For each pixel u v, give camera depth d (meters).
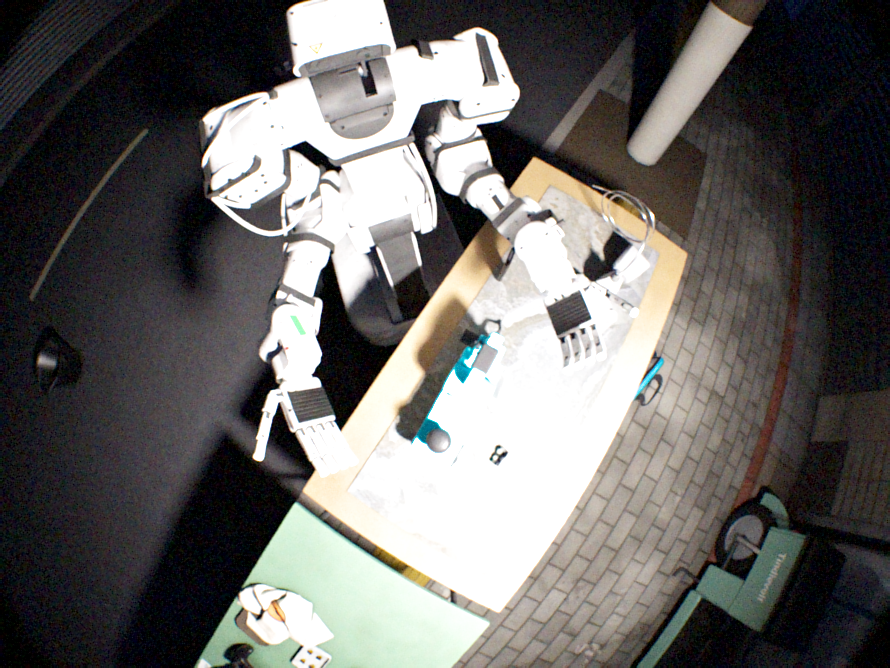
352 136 0.466
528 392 0.819
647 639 1.204
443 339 0.854
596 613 1.271
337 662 0.636
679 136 1.987
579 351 0.547
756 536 1.078
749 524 1.166
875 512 0.769
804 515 1.185
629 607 1.268
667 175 1.878
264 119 0.383
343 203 0.697
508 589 0.701
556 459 0.779
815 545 0.692
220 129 0.403
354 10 0.281
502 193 0.671
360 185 0.621
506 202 0.662
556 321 0.588
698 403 1.527
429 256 1.303
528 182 0.971
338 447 0.538
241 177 0.437
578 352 0.560
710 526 1.361
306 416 0.518
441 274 1.285
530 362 0.837
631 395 0.818
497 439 0.793
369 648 0.653
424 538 0.734
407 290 1.120
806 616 0.595
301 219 0.697
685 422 1.506
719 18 0.826
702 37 0.961
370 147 0.521
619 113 2.014
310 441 0.504
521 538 0.735
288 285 0.616
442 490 0.764
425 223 0.851
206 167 0.420
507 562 0.720
